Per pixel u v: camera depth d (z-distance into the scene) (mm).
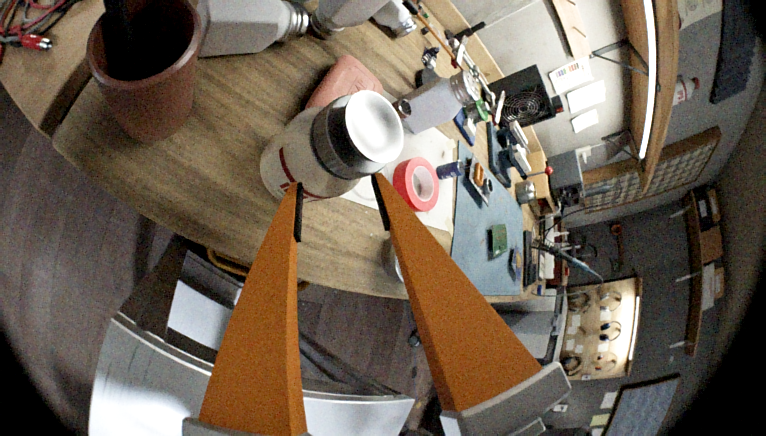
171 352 78
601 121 624
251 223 155
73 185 368
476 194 393
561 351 1052
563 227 1354
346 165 110
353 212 218
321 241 189
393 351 1083
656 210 934
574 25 397
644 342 494
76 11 62
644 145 426
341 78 215
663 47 181
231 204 149
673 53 153
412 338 1164
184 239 649
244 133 168
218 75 162
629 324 701
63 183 332
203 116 148
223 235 139
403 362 1100
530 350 632
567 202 624
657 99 282
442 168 317
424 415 1039
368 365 955
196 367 82
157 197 114
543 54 525
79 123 76
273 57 201
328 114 110
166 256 293
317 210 195
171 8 84
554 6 390
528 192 550
